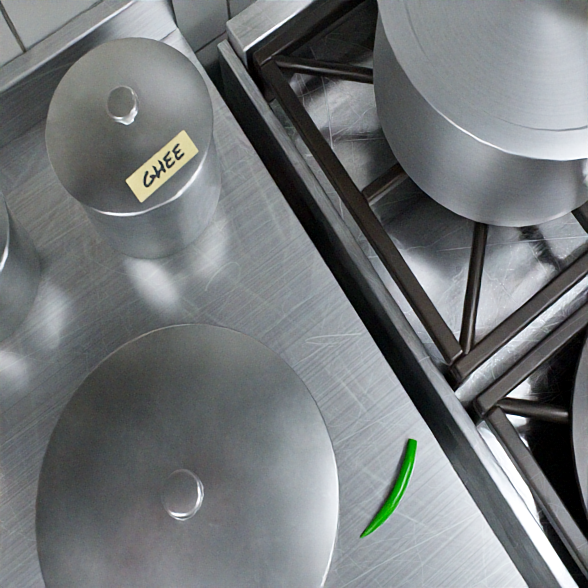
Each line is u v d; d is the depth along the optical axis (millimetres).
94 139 556
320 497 521
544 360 593
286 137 667
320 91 719
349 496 585
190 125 563
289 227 645
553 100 516
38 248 640
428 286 667
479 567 571
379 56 585
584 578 602
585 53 526
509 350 652
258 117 685
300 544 512
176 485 499
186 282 631
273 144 684
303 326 621
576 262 615
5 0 599
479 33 530
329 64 664
